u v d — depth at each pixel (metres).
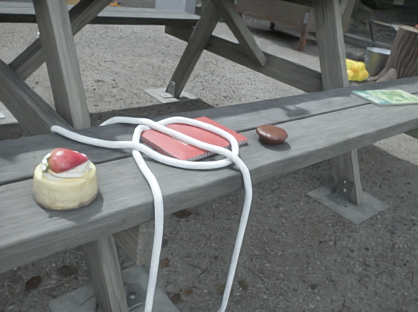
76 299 0.887
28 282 0.909
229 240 1.159
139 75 2.472
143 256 0.579
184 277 1.001
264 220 1.275
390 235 1.306
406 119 1.009
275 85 2.732
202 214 1.254
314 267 1.108
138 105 2.013
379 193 1.555
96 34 3.315
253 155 0.689
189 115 0.812
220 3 1.389
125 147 0.622
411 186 1.651
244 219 0.661
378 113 1.019
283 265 1.096
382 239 1.275
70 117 0.773
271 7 4.164
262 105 0.938
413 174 1.761
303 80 1.550
